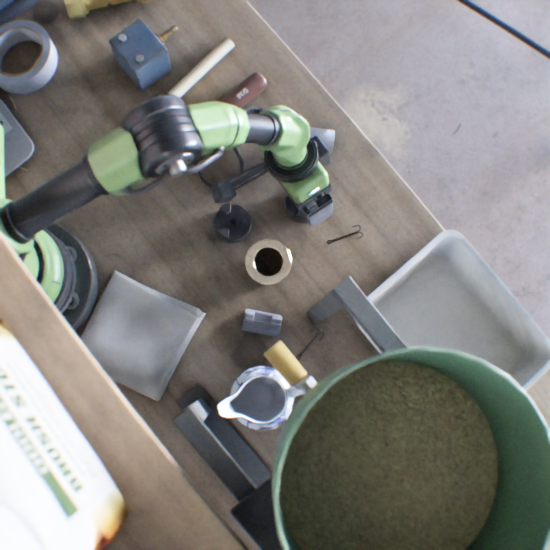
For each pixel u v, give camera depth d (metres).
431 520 0.604
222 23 1.103
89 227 1.043
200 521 0.562
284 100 1.090
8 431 0.397
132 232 1.046
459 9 2.117
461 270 1.054
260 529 0.711
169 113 0.659
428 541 0.604
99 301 1.023
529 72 2.101
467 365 0.550
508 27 1.883
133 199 1.053
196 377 1.022
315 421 0.617
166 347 1.017
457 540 0.608
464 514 0.611
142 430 0.570
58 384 0.571
